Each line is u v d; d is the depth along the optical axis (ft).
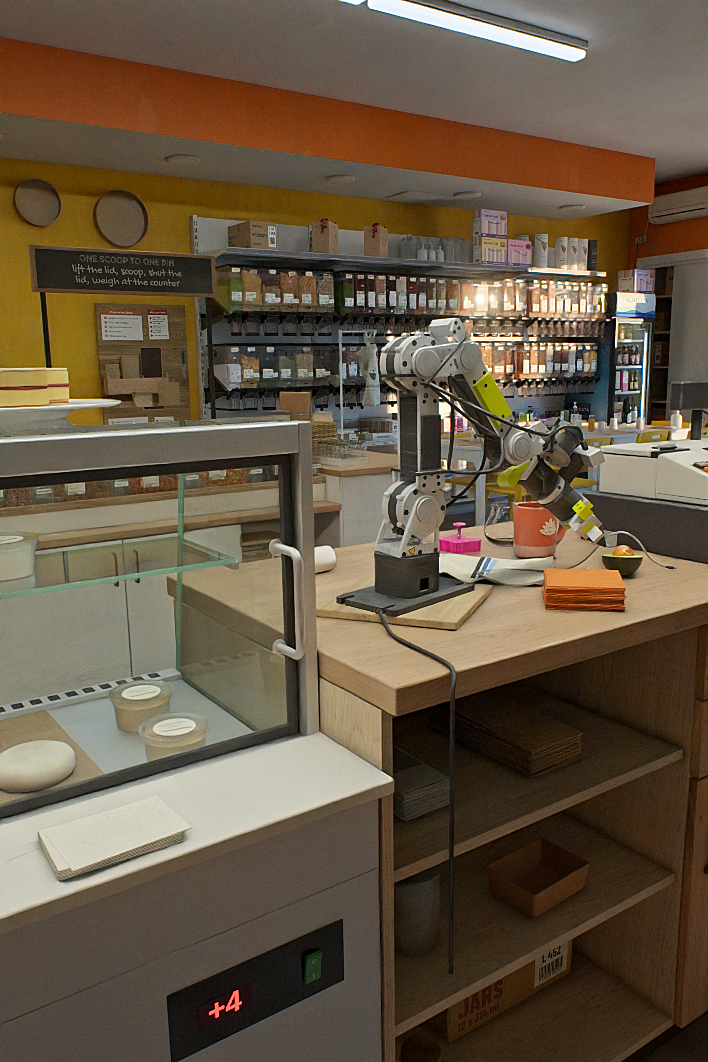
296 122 18.367
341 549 6.008
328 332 23.237
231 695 4.749
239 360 20.589
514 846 5.344
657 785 5.070
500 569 5.127
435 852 3.890
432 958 4.350
